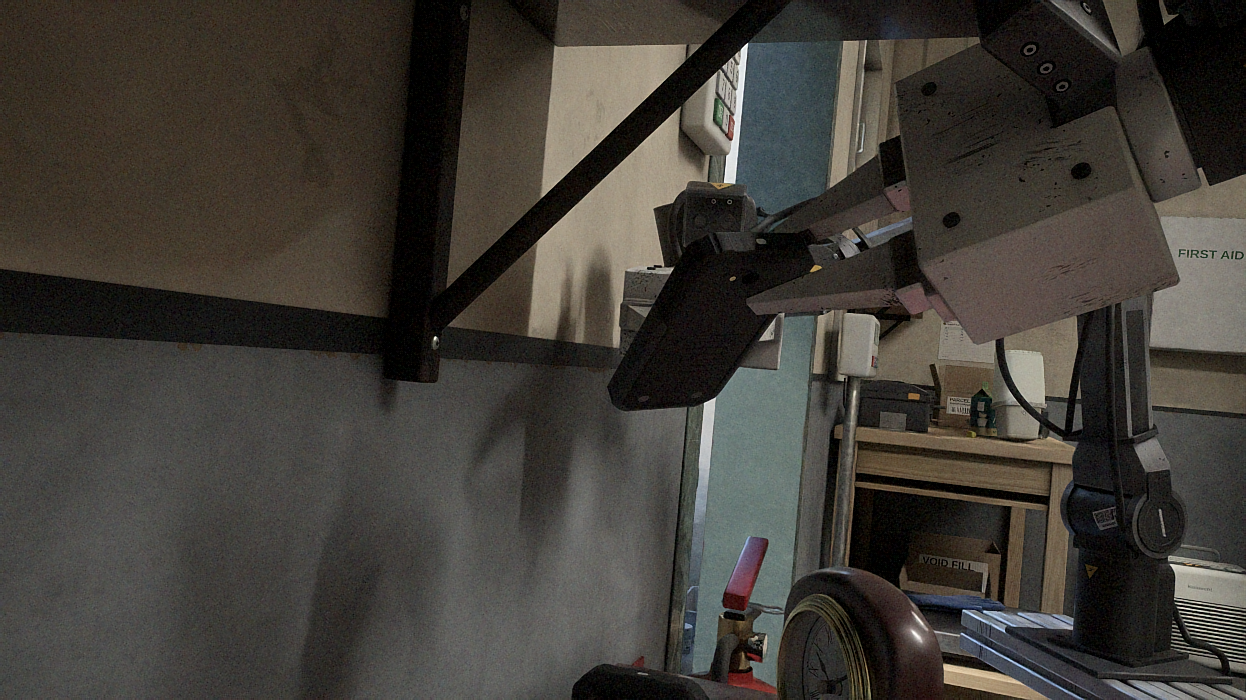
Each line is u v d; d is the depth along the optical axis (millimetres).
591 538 801
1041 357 2679
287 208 398
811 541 2452
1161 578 875
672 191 949
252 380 386
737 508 2141
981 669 2140
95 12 305
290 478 414
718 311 441
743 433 2143
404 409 498
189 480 358
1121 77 342
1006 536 3653
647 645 1000
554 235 671
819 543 2654
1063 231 331
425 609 538
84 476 314
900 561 3767
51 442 302
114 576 329
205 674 376
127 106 319
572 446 739
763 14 425
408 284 472
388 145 465
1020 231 333
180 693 364
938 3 516
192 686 369
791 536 2103
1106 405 785
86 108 304
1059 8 300
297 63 397
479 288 466
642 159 848
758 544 1009
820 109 2116
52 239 297
